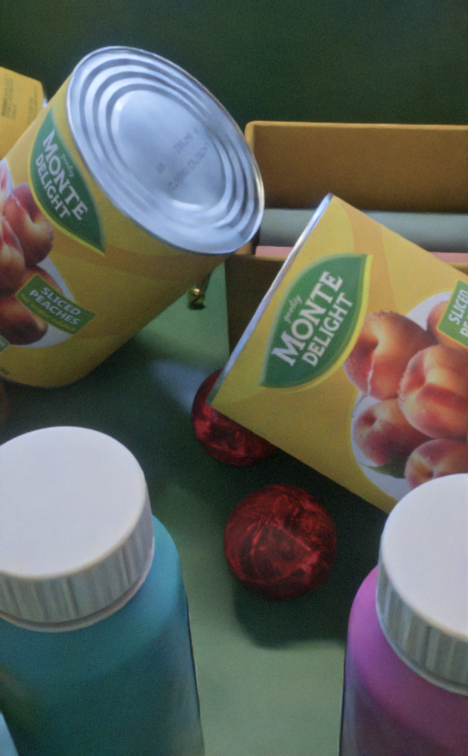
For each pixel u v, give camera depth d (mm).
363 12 440
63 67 485
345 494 360
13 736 248
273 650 320
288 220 424
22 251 334
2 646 214
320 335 286
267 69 466
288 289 286
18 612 205
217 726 304
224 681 314
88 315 343
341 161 422
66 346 360
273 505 314
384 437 291
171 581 225
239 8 449
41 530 202
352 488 313
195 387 398
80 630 210
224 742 301
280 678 314
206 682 314
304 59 460
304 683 312
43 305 343
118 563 202
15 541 200
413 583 190
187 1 451
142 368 406
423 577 191
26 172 326
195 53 467
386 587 197
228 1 447
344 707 237
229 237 331
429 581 191
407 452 291
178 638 232
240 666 317
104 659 213
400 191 429
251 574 313
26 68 489
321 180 429
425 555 194
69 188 312
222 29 457
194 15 455
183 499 361
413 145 413
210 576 339
